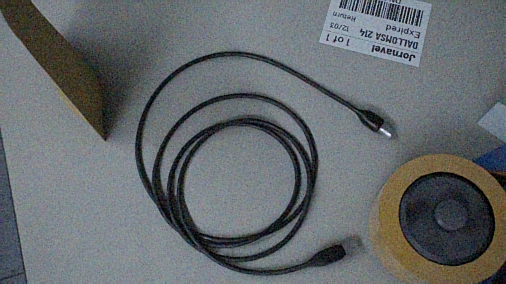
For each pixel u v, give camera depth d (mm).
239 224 491
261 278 474
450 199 430
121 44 555
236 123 516
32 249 485
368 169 507
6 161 516
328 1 570
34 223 493
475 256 428
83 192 503
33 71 546
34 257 483
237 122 516
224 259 476
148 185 501
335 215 492
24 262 483
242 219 492
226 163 511
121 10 569
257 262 479
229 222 492
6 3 364
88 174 509
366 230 488
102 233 490
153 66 546
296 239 486
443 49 549
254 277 475
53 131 524
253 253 482
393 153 512
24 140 521
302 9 567
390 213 440
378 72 541
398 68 542
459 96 531
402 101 530
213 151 515
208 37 557
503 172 454
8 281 1333
